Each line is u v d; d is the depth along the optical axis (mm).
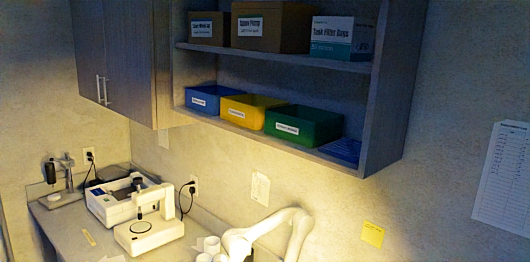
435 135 930
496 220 856
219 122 1214
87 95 1919
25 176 1944
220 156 1648
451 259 955
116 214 1752
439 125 918
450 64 873
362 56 893
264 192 1467
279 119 1054
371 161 852
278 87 1290
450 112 893
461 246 929
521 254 830
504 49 785
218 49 1169
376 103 794
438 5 868
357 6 1011
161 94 1417
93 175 2208
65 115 2021
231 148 1577
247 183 1539
